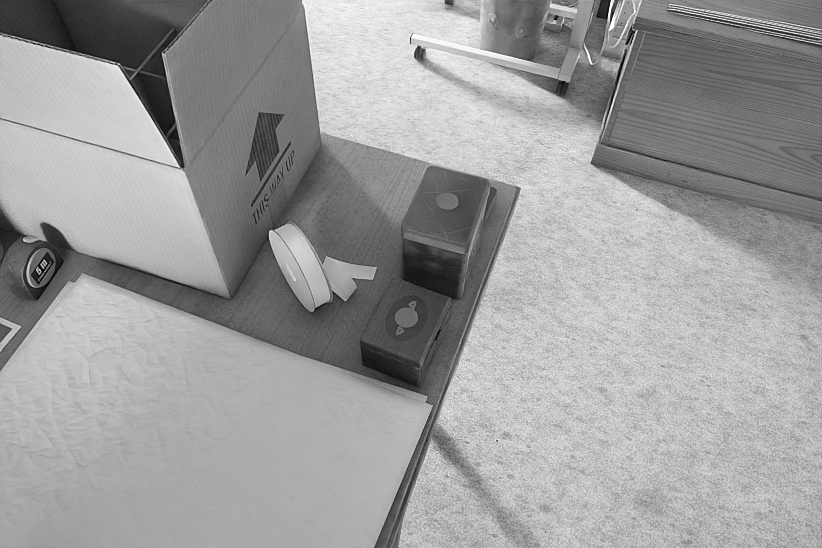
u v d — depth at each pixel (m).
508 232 1.971
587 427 1.643
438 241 0.843
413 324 0.841
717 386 1.707
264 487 0.771
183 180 0.741
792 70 1.680
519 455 1.603
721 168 1.977
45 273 0.926
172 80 0.635
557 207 2.025
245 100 0.812
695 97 1.829
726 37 1.655
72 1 1.026
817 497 1.556
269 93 0.867
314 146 1.068
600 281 1.879
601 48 2.437
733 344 1.774
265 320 0.918
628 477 1.576
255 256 0.969
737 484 1.570
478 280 0.958
